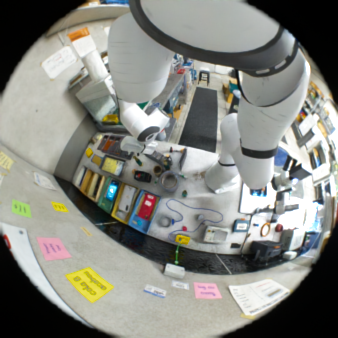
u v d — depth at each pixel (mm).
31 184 169
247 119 124
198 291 113
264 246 231
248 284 84
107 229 343
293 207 154
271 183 328
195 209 505
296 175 175
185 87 1679
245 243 358
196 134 1704
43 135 357
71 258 91
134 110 334
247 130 140
